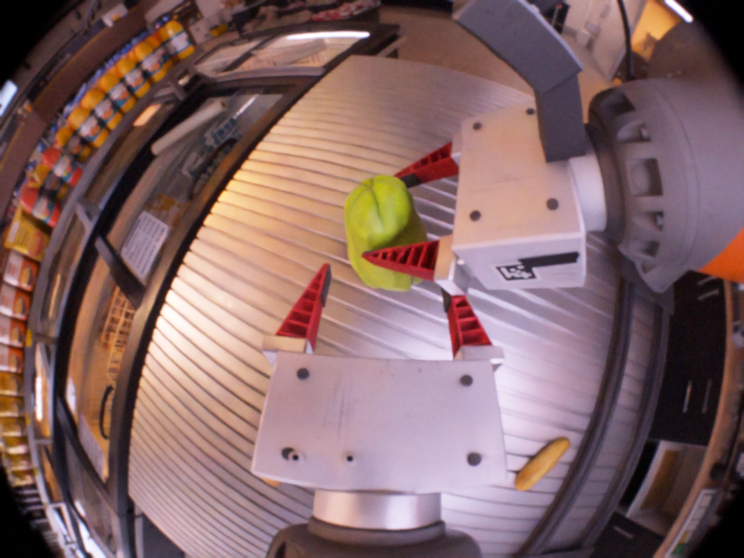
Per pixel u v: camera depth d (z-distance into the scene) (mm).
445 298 181
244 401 450
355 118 633
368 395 107
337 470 83
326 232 530
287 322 156
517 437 382
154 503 349
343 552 51
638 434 299
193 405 442
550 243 88
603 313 430
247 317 491
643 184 56
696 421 331
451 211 527
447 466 83
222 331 487
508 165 111
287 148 619
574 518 292
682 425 417
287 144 634
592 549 197
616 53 1626
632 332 413
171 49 572
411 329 461
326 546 55
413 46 2264
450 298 174
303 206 554
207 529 342
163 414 439
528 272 116
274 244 533
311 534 66
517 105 119
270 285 506
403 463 85
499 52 50
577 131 70
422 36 2390
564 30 3010
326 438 92
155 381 462
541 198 93
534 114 108
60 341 598
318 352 462
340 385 110
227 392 449
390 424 97
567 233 80
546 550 265
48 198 364
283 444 88
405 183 208
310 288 179
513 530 317
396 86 675
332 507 74
